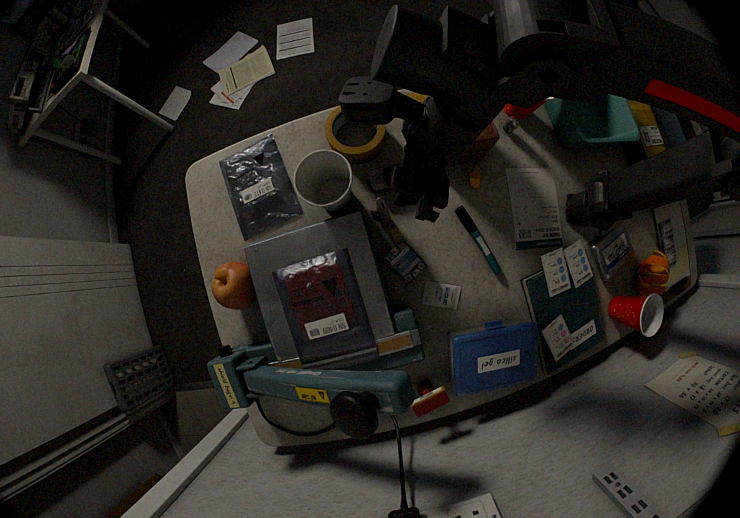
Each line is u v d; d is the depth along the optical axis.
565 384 0.424
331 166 0.411
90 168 1.174
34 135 0.742
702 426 0.124
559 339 0.410
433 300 0.450
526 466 0.281
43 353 0.634
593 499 0.166
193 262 1.288
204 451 0.509
